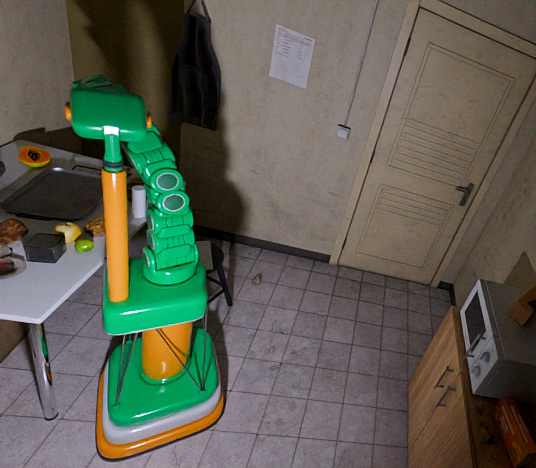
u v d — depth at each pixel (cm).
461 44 225.6
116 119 104.2
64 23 203.0
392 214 286.6
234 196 267.1
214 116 234.1
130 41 211.5
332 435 204.7
